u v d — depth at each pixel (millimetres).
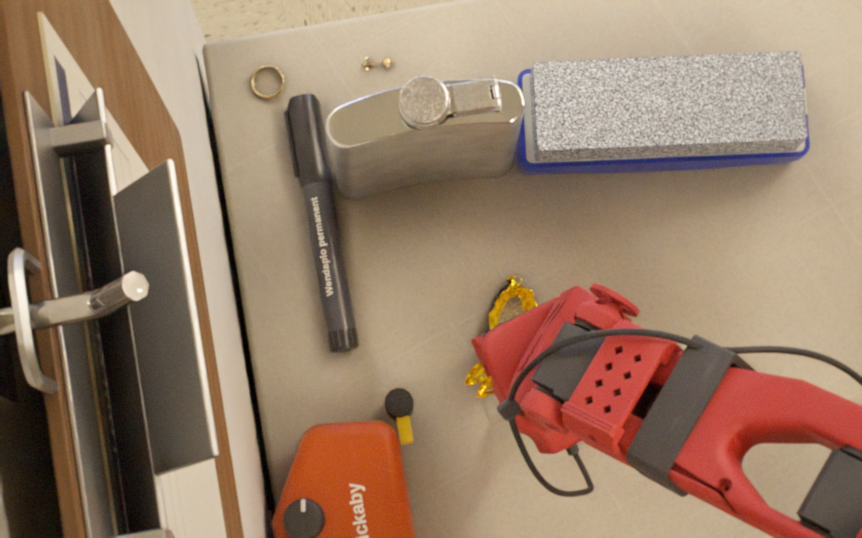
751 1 1006
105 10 501
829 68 1000
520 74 962
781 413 730
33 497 364
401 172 948
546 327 836
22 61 349
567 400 777
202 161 929
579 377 778
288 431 966
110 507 361
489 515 960
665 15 1004
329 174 975
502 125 869
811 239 984
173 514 453
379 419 968
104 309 314
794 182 989
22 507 352
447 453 965
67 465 327
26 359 312
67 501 326
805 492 963
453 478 963
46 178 346
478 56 1000
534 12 1004
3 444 345
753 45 1002
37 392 387
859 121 995
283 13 1914
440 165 948
